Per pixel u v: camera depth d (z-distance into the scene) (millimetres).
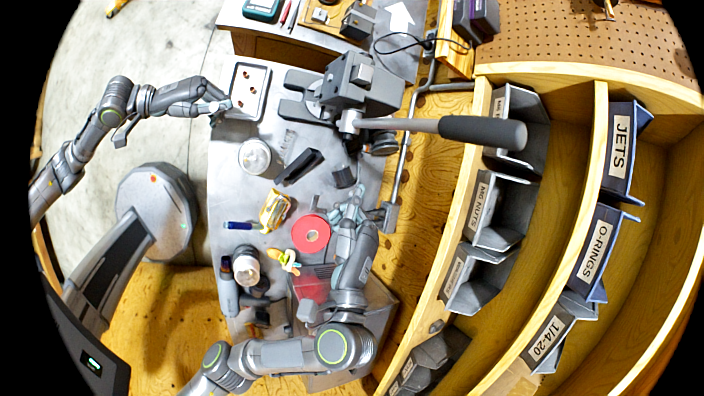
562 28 218
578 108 195
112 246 366
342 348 211
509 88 222
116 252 380
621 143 104
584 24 169
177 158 906
